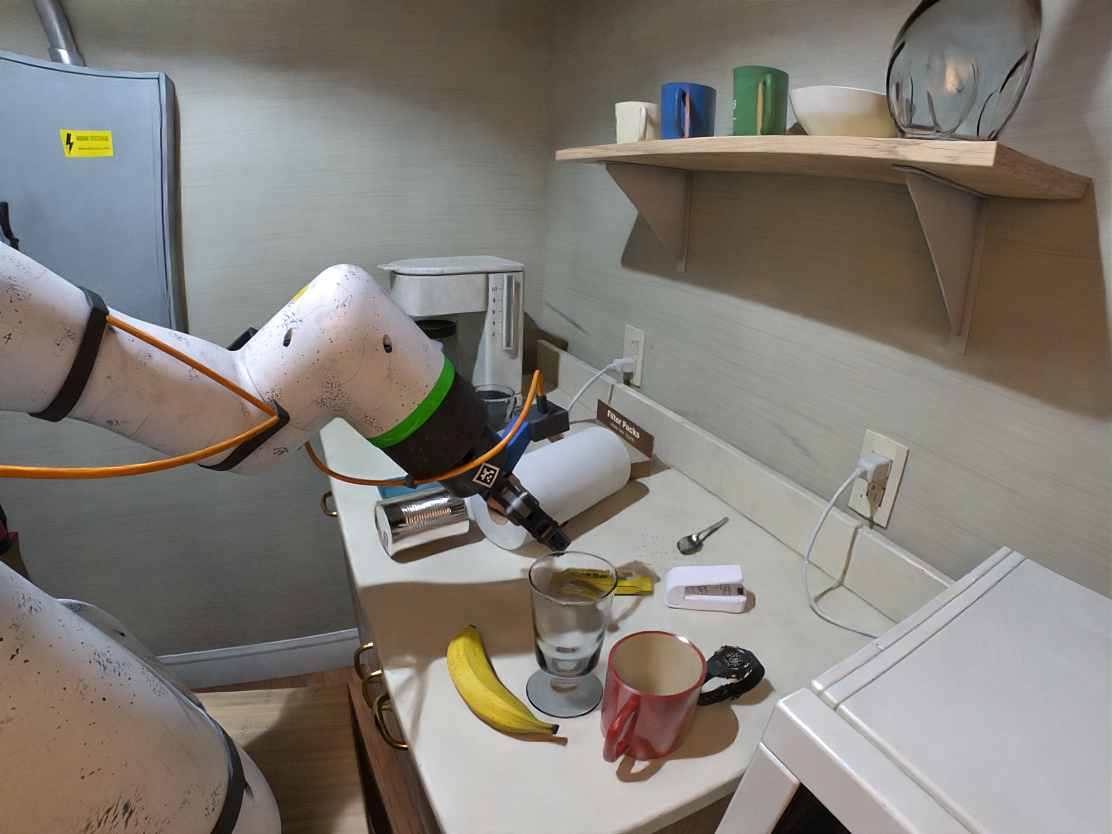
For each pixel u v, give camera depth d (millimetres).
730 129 833
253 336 463
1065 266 427
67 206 888
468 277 1140
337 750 536
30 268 273
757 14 716
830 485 761
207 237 1128
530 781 440
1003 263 483
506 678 561
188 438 401
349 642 1633
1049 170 361
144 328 364
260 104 1073
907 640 331
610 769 454
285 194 1177
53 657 179
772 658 587
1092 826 212
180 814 215
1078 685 280
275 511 1419
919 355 606
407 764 962
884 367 657
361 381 447
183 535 1319
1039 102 426
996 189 424
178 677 1410
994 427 519
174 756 220
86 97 843
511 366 1254
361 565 729
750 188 822
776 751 294
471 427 512
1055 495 458
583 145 1251
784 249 784
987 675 290
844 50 602
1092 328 415
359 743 645
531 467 779
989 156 322
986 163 325
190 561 1348
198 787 229
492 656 591
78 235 915
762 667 523
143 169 934
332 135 1174
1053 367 450
